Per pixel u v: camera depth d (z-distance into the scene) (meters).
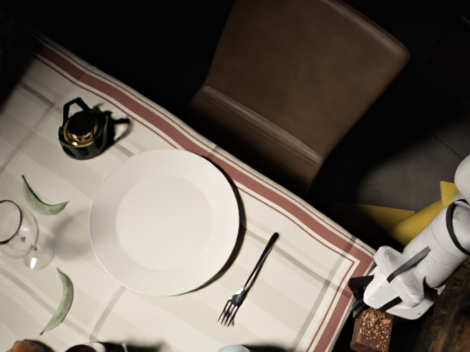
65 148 0.641
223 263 0.726
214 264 0.722
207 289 0.729
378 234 1.634
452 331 1.581
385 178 1.810
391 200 1.805
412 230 1.367
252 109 1.112
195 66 1.518
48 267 0.610
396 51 0.887
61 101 0.643
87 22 0.932
